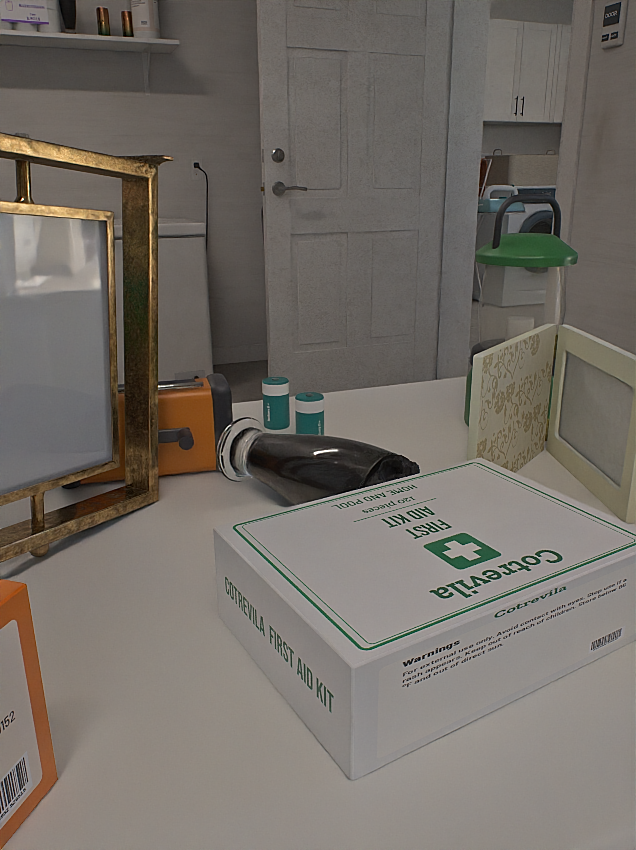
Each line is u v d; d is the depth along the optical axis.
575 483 0.712
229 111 3.845
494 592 0.397
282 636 0.404
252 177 3.994
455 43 3.348
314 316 3.441
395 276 3.548
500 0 6.026
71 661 0.452
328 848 0.324
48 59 3.476
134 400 0.654
